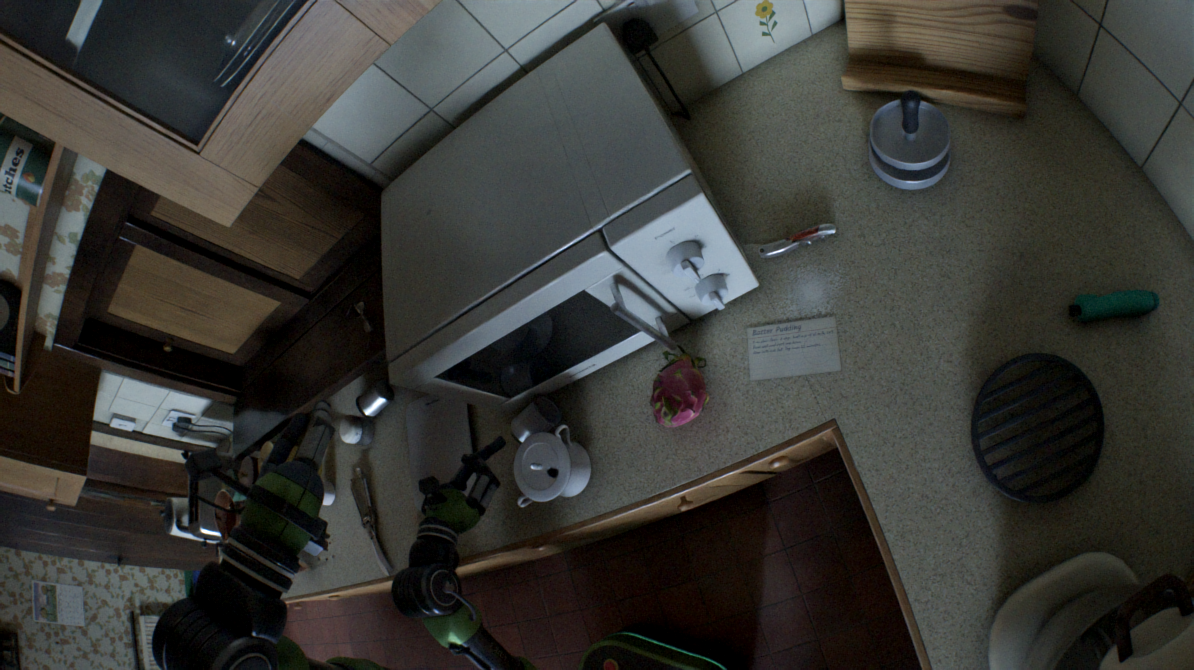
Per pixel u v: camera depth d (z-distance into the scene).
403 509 0.886
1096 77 0.446
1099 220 0.463
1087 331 0.444
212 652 0.204
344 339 0.989
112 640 1.923
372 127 0.700
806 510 1.338
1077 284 0.464
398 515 0.888
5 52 0.163
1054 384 0.440
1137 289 0.415
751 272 0.634
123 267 0.791
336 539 0.963
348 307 1.019
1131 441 0.377
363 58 0.332
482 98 0.725
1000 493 0.451
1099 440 0.390
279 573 0.273
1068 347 0.453
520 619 1.651
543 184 0.575
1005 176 0.550
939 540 0.470
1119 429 0.390
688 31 0.720
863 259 0.626
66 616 1.693
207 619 0.226
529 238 0.556
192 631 0.212
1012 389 0.479
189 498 1.078
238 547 0.262
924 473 0.506
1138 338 0.402
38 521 1.272
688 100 0.848
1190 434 0.330
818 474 1.356
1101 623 0.287
